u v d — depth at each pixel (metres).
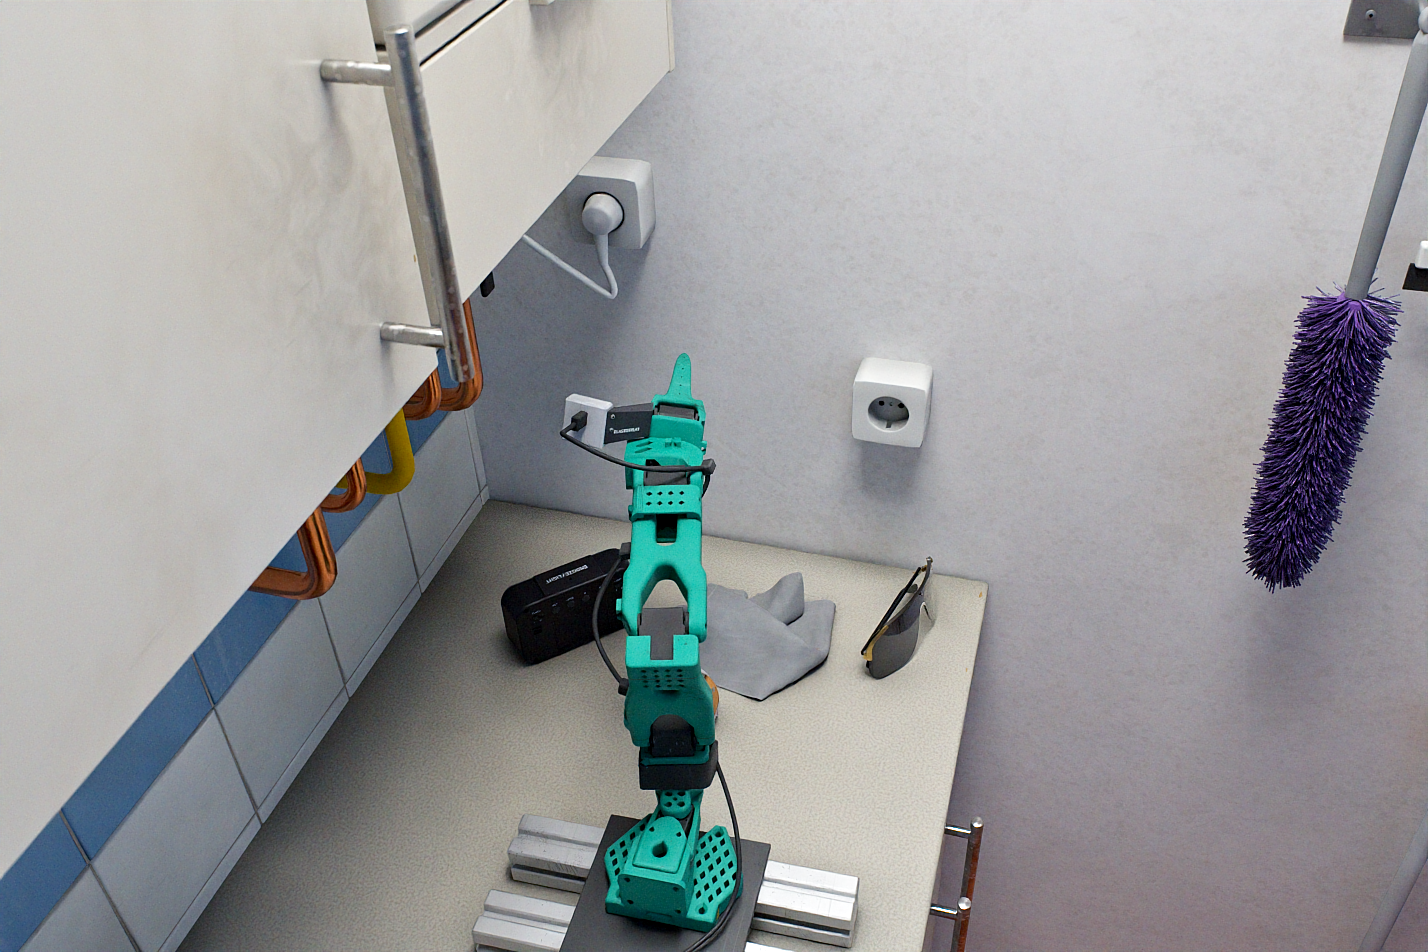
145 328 0.451
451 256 0.571
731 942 0.954
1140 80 0.985
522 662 1.257
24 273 0.395
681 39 1.073
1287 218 1.016
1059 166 1.045
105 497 0.444
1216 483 1.182
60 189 0.404
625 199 1.135
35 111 0.390
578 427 0.987
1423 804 1.345
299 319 0.541
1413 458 1.110
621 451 1.373
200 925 1.034
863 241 1.137
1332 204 1.000
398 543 1.275
